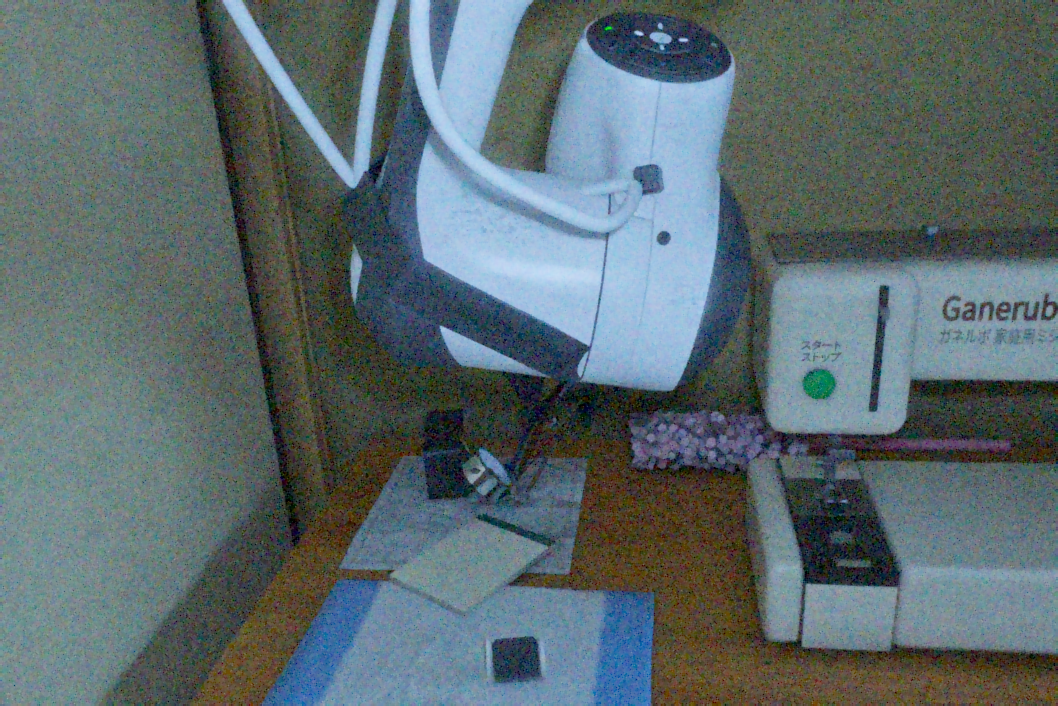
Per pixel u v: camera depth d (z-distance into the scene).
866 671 0.643
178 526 0.802
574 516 0.861
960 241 0.638
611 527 0.841
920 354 0.603
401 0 0.881
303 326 1.015
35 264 0.619
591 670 0.655
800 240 0.665
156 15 0.766
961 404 0.956
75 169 0.661
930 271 0.589
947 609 0.631
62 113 0.646
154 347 0.764
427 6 0.273
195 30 0.830
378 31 0.331
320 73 0.919
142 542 0.746
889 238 0.656
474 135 0.343
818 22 0.836
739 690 0.633
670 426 0.924
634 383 0.407
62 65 0.646
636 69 0.388
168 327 0.786
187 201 0.817
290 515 1.039
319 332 1.031
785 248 0.646
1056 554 0.631
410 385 1.041
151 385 0.759
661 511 0.863
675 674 0.651
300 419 1.044
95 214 0.684
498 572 0.765
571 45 0.875
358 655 0.685
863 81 0.850
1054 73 0.824
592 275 0.374
